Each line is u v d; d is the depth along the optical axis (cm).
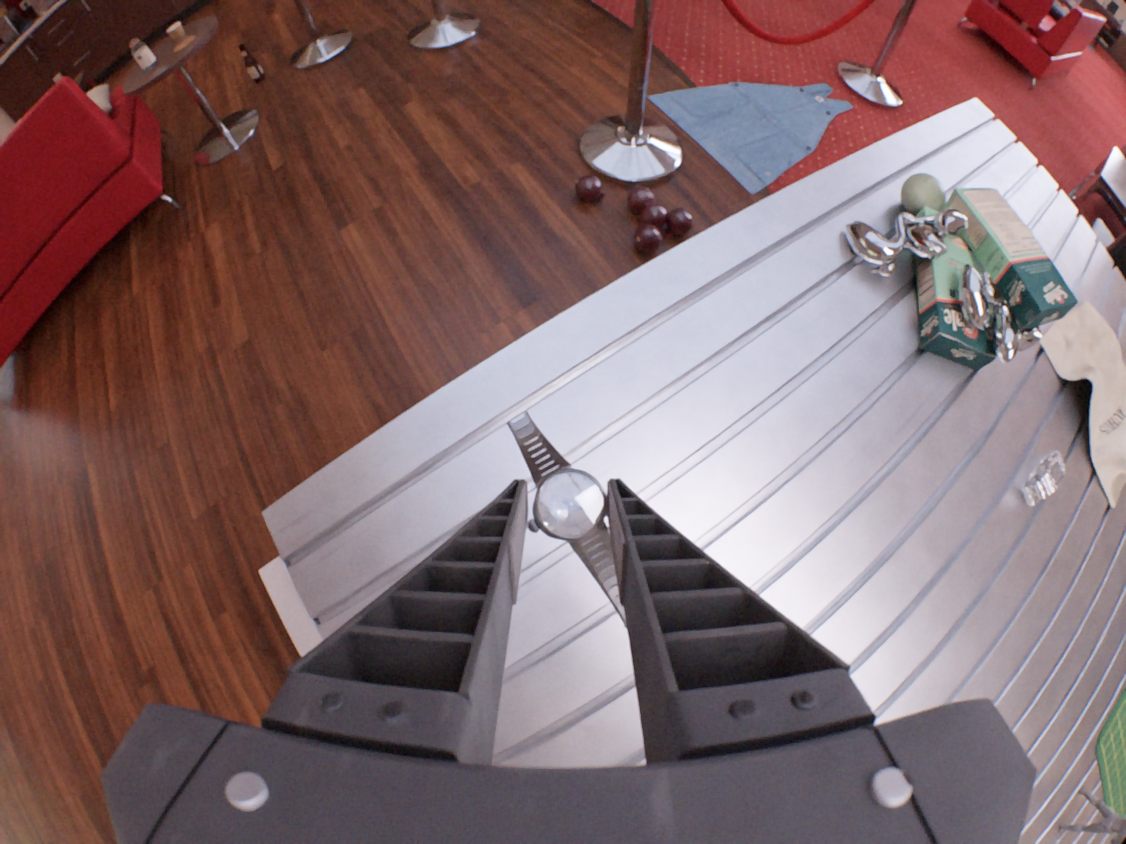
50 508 111.9
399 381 118.7
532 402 43.4
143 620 102.0
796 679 6.9
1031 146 147.1
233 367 122.3
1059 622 32.8
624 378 42.4
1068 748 27.6
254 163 146.7
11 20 101.0
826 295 44.2
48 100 70.1
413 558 39.9
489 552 13.2
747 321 43.6
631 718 34.5
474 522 14.4
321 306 126.1
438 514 39.7
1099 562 34.0
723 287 44.7
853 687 6.5
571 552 38.6
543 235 129.2
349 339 122.7
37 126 73.0
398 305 124.8
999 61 172.8
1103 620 31.7
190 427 117.8
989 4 148.6
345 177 140.0
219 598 104.3
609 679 35.6
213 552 107.7
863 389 41.4
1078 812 23.7
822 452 39.9
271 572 38.8
